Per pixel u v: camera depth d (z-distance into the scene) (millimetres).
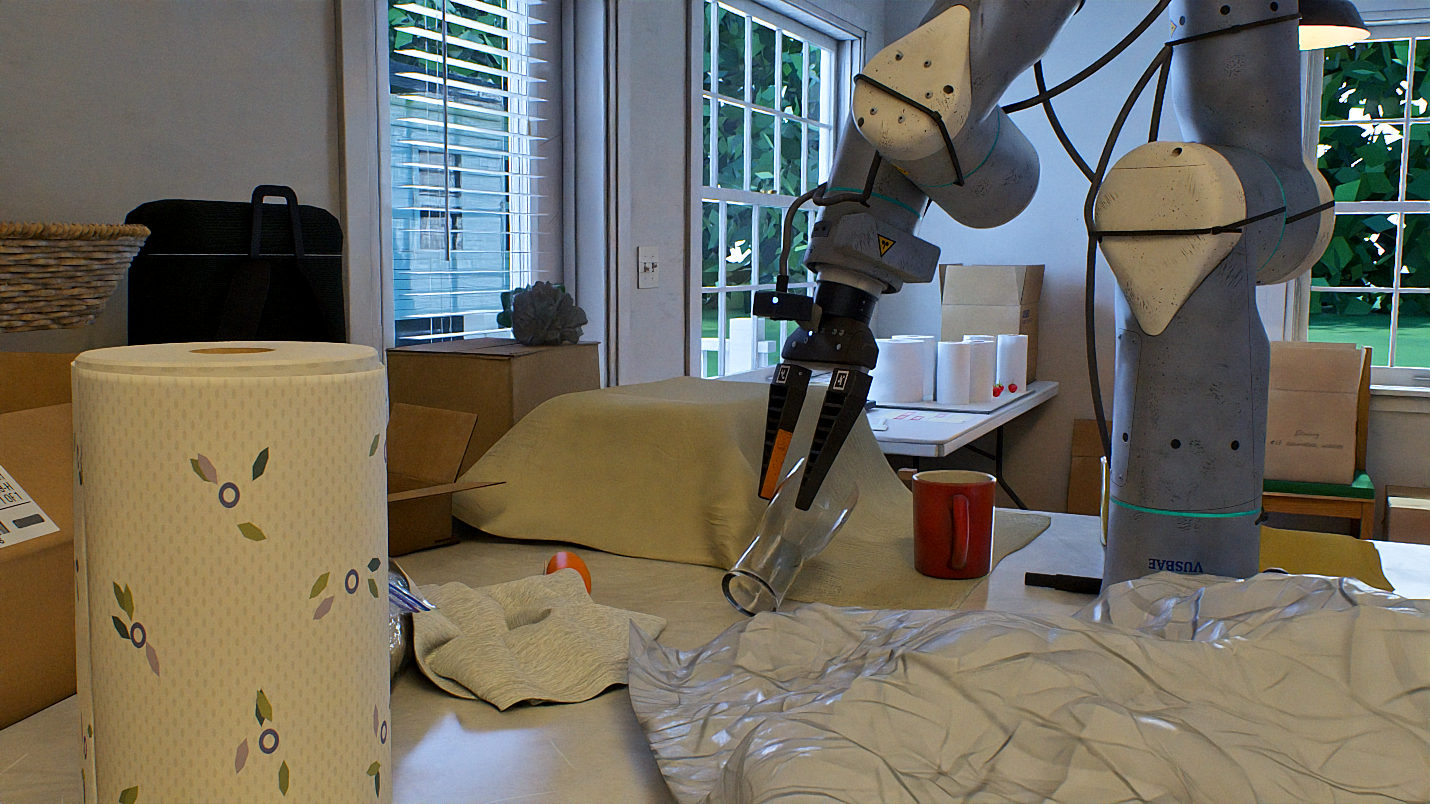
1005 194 1162
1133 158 1054
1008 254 5230
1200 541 1060
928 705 648
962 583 1301
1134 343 1077
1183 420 1053
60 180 1866
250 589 601
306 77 2308
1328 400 4342
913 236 1190
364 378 632
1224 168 1021
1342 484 4353
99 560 608
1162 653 678
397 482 1530
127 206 1974
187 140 2072
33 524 933
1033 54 1070
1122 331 1095
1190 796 585
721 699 860
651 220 3549
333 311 2044
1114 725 596
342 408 621
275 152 2249
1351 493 4320
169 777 607
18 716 903
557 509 1474
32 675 915
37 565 916
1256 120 1086
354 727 645
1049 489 5259
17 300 1269
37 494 960
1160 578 985
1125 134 4997
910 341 4320
